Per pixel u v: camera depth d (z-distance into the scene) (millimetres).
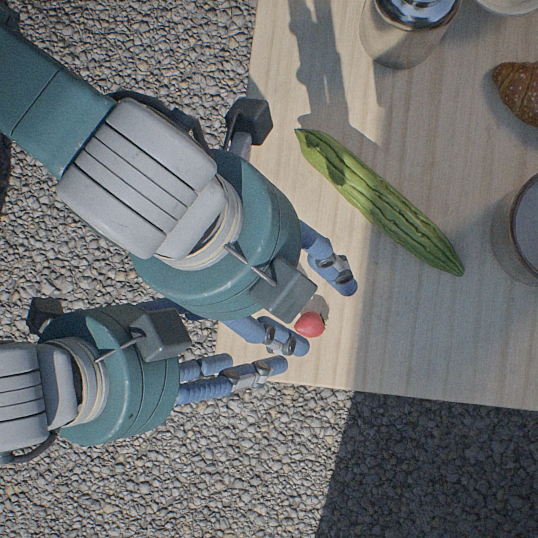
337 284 994
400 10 1039
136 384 964
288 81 1209
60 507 1978
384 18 1055
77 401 949
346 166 1181
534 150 1223
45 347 940
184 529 1989
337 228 1216
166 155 733
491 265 1224
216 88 1969
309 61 1209
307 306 1217
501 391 1229
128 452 1981
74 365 949
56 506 1978
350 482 1999
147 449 1982
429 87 1216
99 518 1982
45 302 1049
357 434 1998
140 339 961
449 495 2008
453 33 1215
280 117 1210
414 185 1218
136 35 1960
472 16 1215
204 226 802
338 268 976
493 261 1224
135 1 1958
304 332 1194
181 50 1965
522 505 2014
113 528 1984
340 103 1212
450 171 1219
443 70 1216
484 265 1224
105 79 1960
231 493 1991
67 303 1969
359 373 1221
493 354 1227
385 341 1221
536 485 2014
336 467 1998
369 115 1214
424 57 1183
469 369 1226
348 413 1996
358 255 1218
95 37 1957
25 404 896
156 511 1986
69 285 1968
